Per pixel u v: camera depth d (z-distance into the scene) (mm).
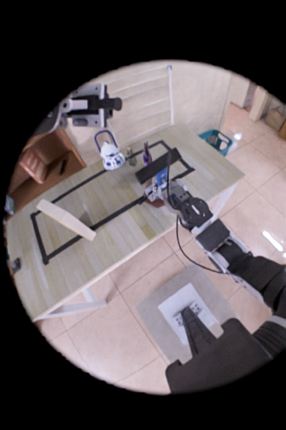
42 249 588
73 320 1158
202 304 785
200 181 710
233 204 1580
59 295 515
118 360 1041
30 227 631
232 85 1322
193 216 340
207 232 343
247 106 2421
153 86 955
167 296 813
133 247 587
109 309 1201
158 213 645
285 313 159
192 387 124
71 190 707
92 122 143
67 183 726
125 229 618
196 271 864
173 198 373
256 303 1195
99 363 1023
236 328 193
